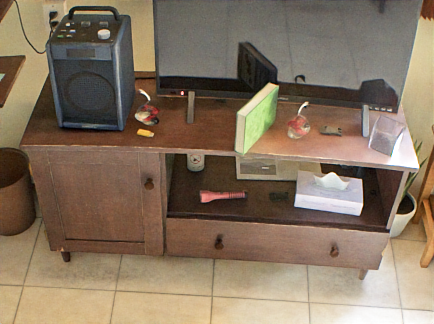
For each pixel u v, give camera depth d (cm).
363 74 170.5
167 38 167.7
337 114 187.2
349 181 199.6
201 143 178.8
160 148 178.2
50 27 183.4
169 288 222.8
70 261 230.5
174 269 227.6
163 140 179.8
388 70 168.0
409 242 234.3
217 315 216.2
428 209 224.2
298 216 202.1
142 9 186.7
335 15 155.6
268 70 173.7
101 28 163.1
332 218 201.6
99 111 177.7
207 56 171.8
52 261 230.7
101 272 227.3
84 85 170.4
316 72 172.3
